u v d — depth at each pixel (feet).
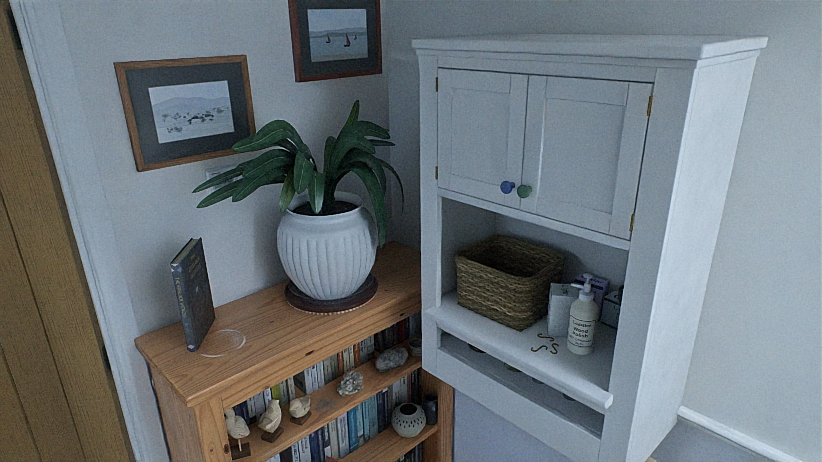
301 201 5.047
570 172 3.375
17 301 4.268
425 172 4.310
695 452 4.340
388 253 6.034
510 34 4.319
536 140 3.470
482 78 3.648
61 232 4.125
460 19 4.860
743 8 3.298
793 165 3.330
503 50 3.415
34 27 3.542
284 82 4.933
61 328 4.409
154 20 4.056
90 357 4.546
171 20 4.138
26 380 4.527
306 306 4.876
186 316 4.187
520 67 3.411
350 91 5.472
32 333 4.385
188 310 4.175
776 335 3.665
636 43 2.823
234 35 4.502
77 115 3.821
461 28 4.879
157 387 4.684
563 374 3.783
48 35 3.590
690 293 3.672
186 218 4.628
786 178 3.375
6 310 4.280
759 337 3.747
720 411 4.096
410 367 5.763
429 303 4.730
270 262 5.342
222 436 4.208
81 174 3.937
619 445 3.653
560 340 4.175
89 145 3.922
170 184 4.457
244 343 4.415
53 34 3.607
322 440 5.718
